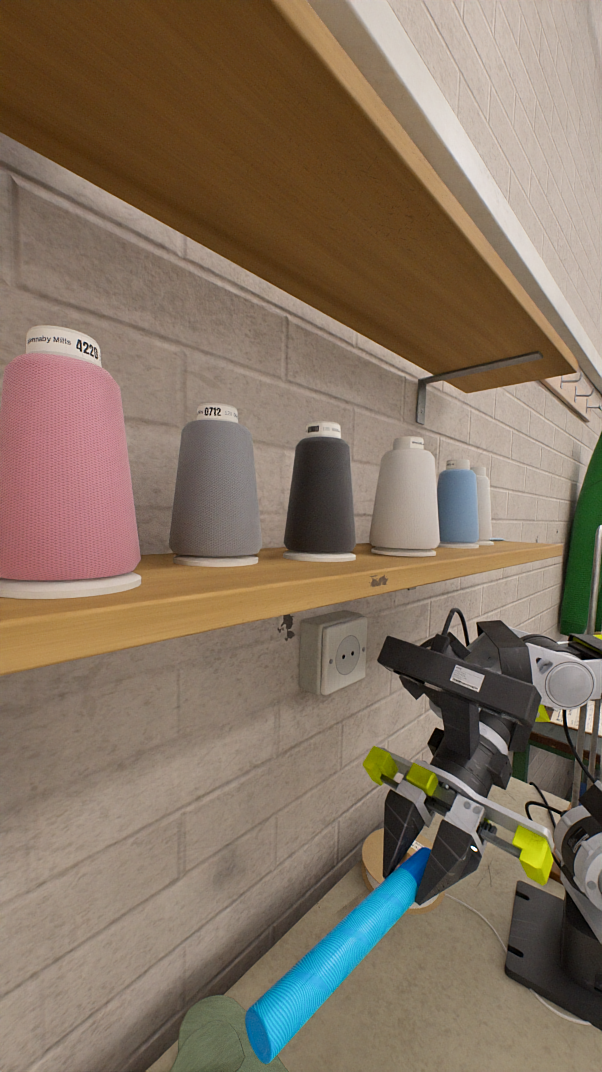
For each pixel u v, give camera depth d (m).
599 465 1.443
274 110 0.232
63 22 0.193
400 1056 0.365
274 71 0.212
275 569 0.267
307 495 0.321
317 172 0.273
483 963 0.444
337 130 0.243
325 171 0.272
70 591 0.165
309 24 0.198
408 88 0.527
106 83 0.220
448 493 0.513
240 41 0.199
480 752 0.377
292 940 0.463
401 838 0.350
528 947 0.452
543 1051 0.372
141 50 0.204
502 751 0.384
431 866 0.324
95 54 0.206
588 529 1.447
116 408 0.183
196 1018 0.387
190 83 0.219
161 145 0.256
